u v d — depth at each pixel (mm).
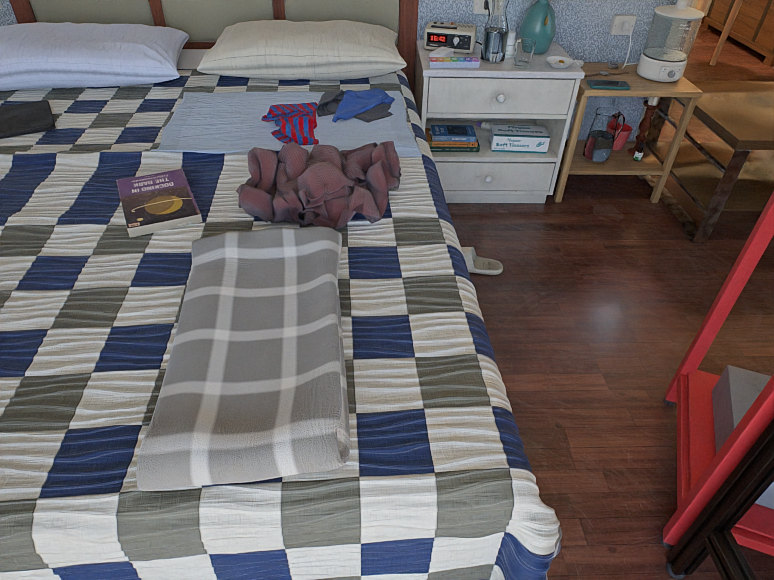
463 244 2155
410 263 1103
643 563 1223
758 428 956
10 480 720
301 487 724
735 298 1297
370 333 947
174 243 1135
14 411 804
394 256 1123
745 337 1791
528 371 1652
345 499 720
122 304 989
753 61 4070
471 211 2345
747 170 2353
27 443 761
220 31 2200
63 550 696
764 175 2322
